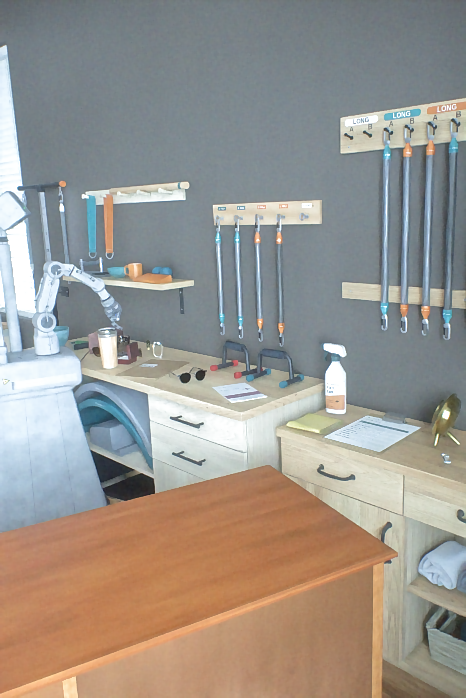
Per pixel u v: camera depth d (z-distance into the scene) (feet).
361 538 5.022
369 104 7.050
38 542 5.163
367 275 7.496
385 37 6.762
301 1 7.434
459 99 6.251
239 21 8.166
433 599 6.293
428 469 5.964
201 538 5.121
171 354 9.992
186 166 9.426
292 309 8.451
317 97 7.527
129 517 5.522
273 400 7.418
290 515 5.441
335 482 6.849
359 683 4.983
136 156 10.247
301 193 7.972
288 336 8.596
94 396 10.495
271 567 4.670
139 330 11.125
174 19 9.018
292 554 4.833
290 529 5.206
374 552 4.814
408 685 6.741
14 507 8.774
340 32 7.140
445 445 6.527
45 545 5.112
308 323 8.296
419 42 6.504
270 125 8.124
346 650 4.844
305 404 7.969
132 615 4.181
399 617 6.565
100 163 11.013
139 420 9.078
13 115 13.158
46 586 4.547
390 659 7.064
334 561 4.715
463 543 7.161
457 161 6.454
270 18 7.803
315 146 7.682
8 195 8.484
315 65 7.462
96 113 10.817
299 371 8.572
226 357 9.595
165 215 10.000
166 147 9.672
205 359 9.569
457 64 6.268
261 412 7.276
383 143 6.938
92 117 10.924
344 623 4.779
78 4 10.596
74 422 8.990
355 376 7.907
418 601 6.747
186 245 9.771
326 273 7.928
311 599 4.574
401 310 7.024
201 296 9.744
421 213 6.848
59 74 11.408
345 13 7.050
